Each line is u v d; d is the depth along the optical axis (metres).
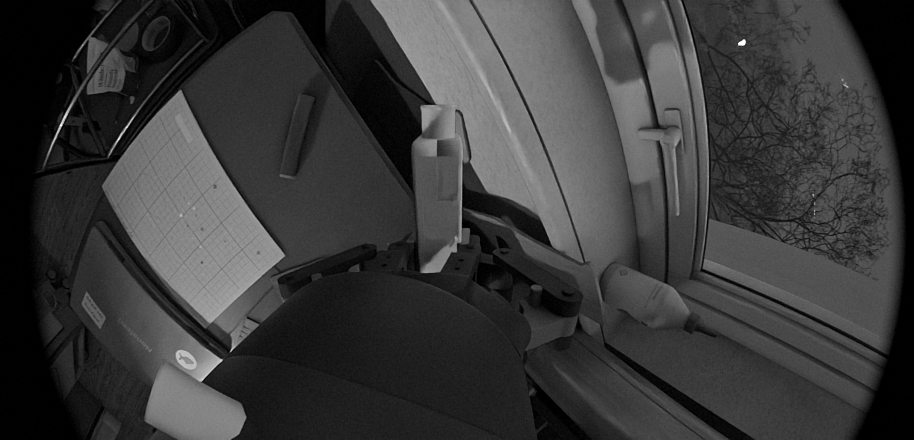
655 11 0.172
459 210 0.143
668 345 0.417
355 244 0.378
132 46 0.154
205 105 0.213
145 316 0.198
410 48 0.338
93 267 0.126
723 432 0.258
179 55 0.251
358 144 0.340
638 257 0.473
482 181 0.490
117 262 0.160
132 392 0.518
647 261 0.456
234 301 0.300
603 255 0.396
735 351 0.311
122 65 0.138
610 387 0.368
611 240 0.396
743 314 0.290
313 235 0.343
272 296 0.331
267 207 0.300
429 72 0.352
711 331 0.254
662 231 0.377
